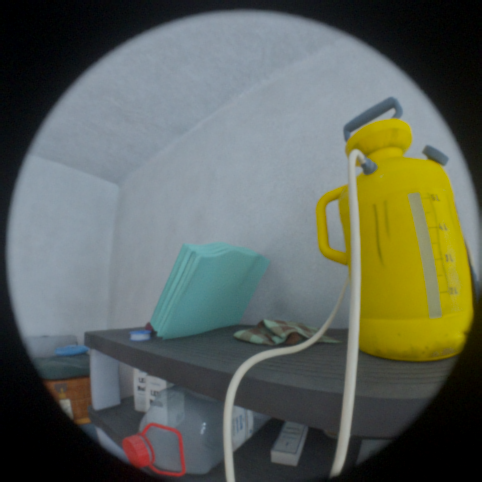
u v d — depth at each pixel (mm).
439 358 209
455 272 223
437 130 470
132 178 1501
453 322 209
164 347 396
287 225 704
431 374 181
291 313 652
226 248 519
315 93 702
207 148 1013
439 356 208
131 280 1271
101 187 1515
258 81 850
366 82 597
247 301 675
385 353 252
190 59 728
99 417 469
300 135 714
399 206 259
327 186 637
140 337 462
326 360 281
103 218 1509
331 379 215
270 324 408
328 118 661
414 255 242
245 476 303
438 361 210
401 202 258
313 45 681
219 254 474
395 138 313
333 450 353
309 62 737
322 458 333
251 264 598
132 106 931
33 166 1117
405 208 254
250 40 668
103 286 1440
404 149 330
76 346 1081
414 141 503
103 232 1497
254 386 233
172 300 454
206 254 436
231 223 855
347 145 370
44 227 1170
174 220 1082
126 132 1092
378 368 229
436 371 182
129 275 1295
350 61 635
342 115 630
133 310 1212
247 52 717
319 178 655
